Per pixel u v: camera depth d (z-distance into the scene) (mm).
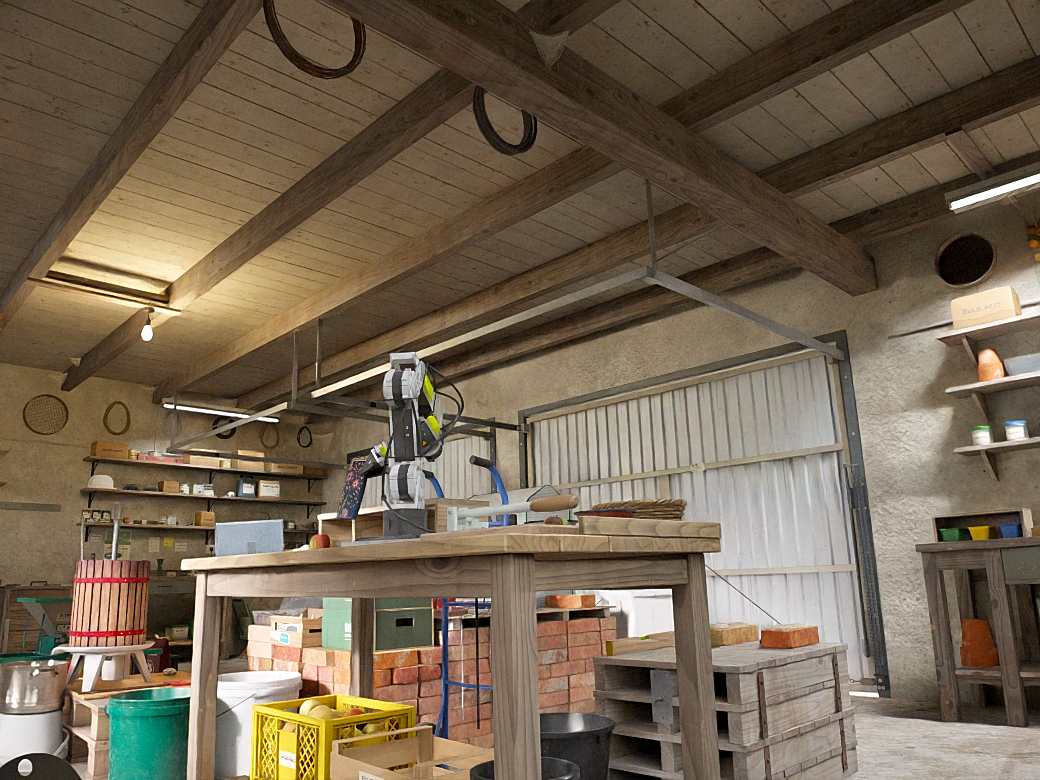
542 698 3481
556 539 1350
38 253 4330
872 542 4290
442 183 3947
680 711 1634
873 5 2638
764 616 4779
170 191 3928
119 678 3480
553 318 6065
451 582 1425
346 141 3540
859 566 4345
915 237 4364
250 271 4982
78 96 3119
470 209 4206
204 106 3230
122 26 2731
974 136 3587
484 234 4140
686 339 5449
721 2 2713
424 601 3180
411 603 3134
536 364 6546
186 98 2886
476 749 1926
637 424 5717
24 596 6133
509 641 1278
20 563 6618
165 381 7501
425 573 1486
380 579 1593
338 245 4641
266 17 2043
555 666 3579
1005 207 4026
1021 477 3795
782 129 3523
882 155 3424
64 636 4271
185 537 7689
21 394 6882
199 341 6380
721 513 5103
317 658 3113
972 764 2635
